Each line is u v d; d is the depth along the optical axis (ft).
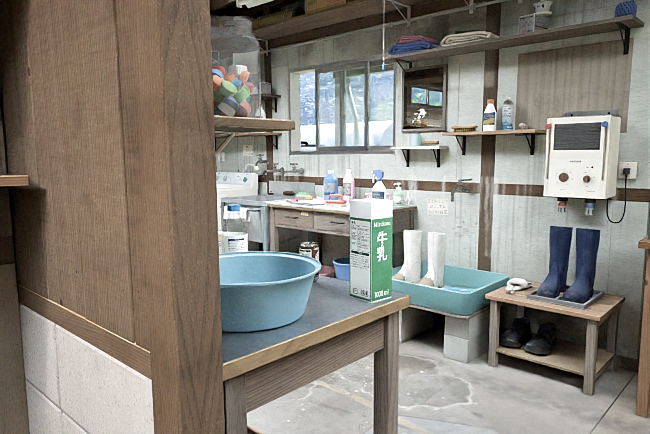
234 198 13.857
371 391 8.164
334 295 4.011
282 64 14.019
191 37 2.370
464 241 10.796
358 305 3.744
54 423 3.795
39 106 3.374
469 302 8.877
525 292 9.074
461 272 10.774
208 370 2.601
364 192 12.508
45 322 3.711
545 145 9.469
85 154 2.953
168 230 2.385
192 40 2.375
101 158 2.815
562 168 8.658
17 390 4.133
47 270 3.594
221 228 14.093
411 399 7.891
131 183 2.610
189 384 2.524
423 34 10.963
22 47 3.465
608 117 8.117
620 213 8.744
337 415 7.428
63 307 3.445
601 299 8.627
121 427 2.986
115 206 2.759
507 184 10.028
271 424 7.197
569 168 8.582
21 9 3.402
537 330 9.927
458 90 10.541
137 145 2.526
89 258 3.067
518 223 9.964
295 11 12.608
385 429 4.035
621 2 8.036
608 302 8.455
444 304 9.114
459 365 9.139
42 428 4.002
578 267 8.654
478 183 10.440
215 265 2.577
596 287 9.123
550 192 8.833
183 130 2.379
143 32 2.354
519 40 9.133
